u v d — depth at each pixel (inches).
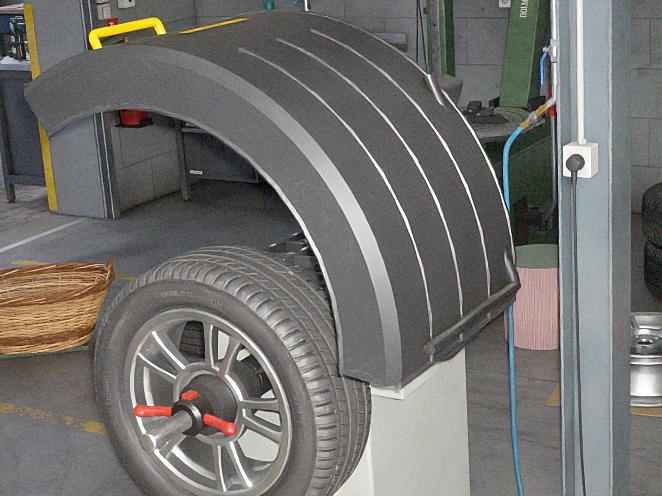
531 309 193.08
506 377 185.35
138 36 290.78
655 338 179.59
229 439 108.24
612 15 119.56
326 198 84.01
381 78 95.16
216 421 104.46
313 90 88.39
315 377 101.41
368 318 84.90
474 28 271.07
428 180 91.06
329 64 93.13
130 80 89.88
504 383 183.29
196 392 106.29
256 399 105.82
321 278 123.32
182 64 87.33
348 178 84.29
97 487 160.09
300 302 103.82
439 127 95.67
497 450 162.83
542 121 221.39
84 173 286.36
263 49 91.69
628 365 133.58
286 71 89.00
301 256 129.21
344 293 85.35
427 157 92.44
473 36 271.69
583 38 124.11
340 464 105.20
